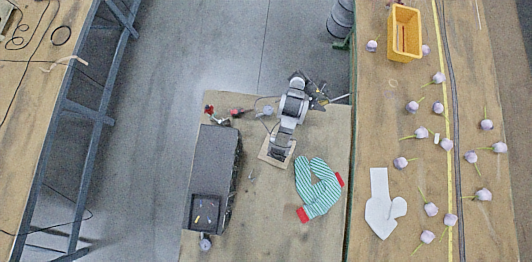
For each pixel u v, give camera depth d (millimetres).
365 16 1385
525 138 2090
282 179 1160
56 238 1868
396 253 1071
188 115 2141
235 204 1131
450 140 1205
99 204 1945
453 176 1159
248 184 1154
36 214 1913
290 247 1084
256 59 2272
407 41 1337
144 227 1907
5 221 1202
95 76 2234
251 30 2348
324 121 1229
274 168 1172
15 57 1455
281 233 1099
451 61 1320
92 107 2157
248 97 1258
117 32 2353
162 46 2308
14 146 1307
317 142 1203
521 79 2245
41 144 1311
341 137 1209
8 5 1485
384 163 1177
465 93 1271
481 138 1208
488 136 1210
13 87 1401
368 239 1089
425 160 1180
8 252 1163
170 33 2343
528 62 2297
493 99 1264
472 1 1433
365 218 1103
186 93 2190
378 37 1340
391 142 1203
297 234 1098
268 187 1151
